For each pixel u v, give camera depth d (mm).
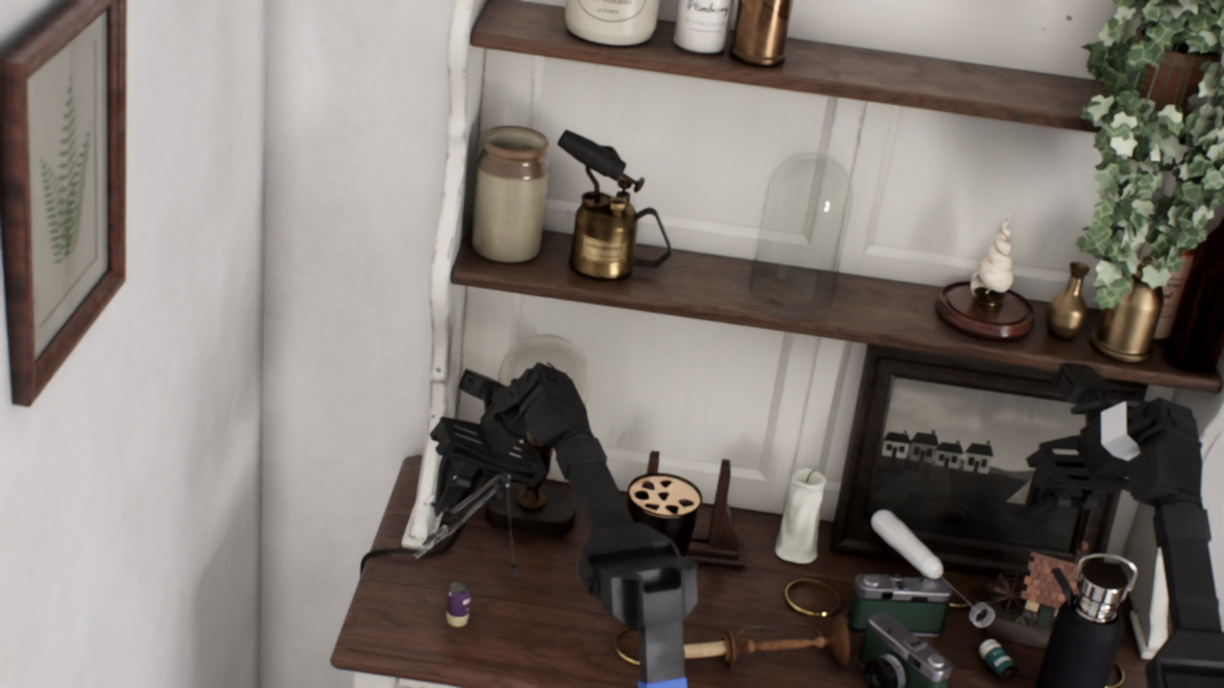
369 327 2221
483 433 1976
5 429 1387
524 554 2115
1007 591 2076
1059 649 1897
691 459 2231
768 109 1984
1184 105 1826
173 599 1983
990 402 2119
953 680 1993
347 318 2218
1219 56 1800
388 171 2109
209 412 2023
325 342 2239
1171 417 1710
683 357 2158
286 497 2369
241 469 2227
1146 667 1593
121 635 1795
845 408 2170
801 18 1919
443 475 1989
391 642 1944
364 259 2173
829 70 1845
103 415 1631
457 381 2185
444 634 1966
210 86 1831
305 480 2351
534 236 1982
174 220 1771
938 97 1813
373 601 2004
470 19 1820
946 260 2051
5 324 1355
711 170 2029
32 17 1320
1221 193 1775
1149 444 1713
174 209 1765
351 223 2149
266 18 2024
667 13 1932
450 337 2045
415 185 2114
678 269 2023
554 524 2145
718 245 2067
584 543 2149
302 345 2245
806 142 1999
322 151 2104
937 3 1895
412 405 2273
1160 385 1936
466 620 1981
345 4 2008
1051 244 2031
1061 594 2034
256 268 2152
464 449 1970
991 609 1951
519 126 1980
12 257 1324
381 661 1921
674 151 2022
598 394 2197
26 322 1352
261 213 2137
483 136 1943
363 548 2399
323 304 2211
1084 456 1807
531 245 1985
